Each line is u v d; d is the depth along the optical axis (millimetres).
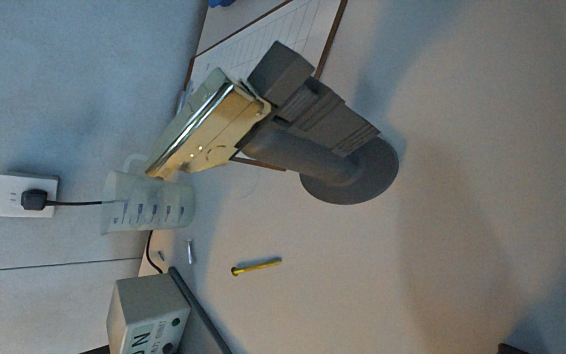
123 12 366
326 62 196
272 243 221
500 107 112
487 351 106
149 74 422
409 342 129
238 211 270
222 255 285
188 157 100
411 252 133
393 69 153
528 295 99
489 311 107
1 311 435
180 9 409
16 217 391
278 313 205
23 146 360
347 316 158
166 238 440
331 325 166
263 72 81
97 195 453
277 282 210
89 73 371
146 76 420
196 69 415
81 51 355
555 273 94
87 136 404
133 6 370
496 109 113
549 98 101
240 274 253
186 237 372
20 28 310
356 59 175
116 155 444
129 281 329
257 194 247
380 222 148
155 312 282
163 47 417
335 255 170
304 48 214
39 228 417
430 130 133
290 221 207
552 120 99
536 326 96
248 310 236
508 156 108
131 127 439
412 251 133
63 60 347
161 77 435
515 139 107
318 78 199
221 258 286
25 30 314
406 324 131
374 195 149
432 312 123
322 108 93
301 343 183
